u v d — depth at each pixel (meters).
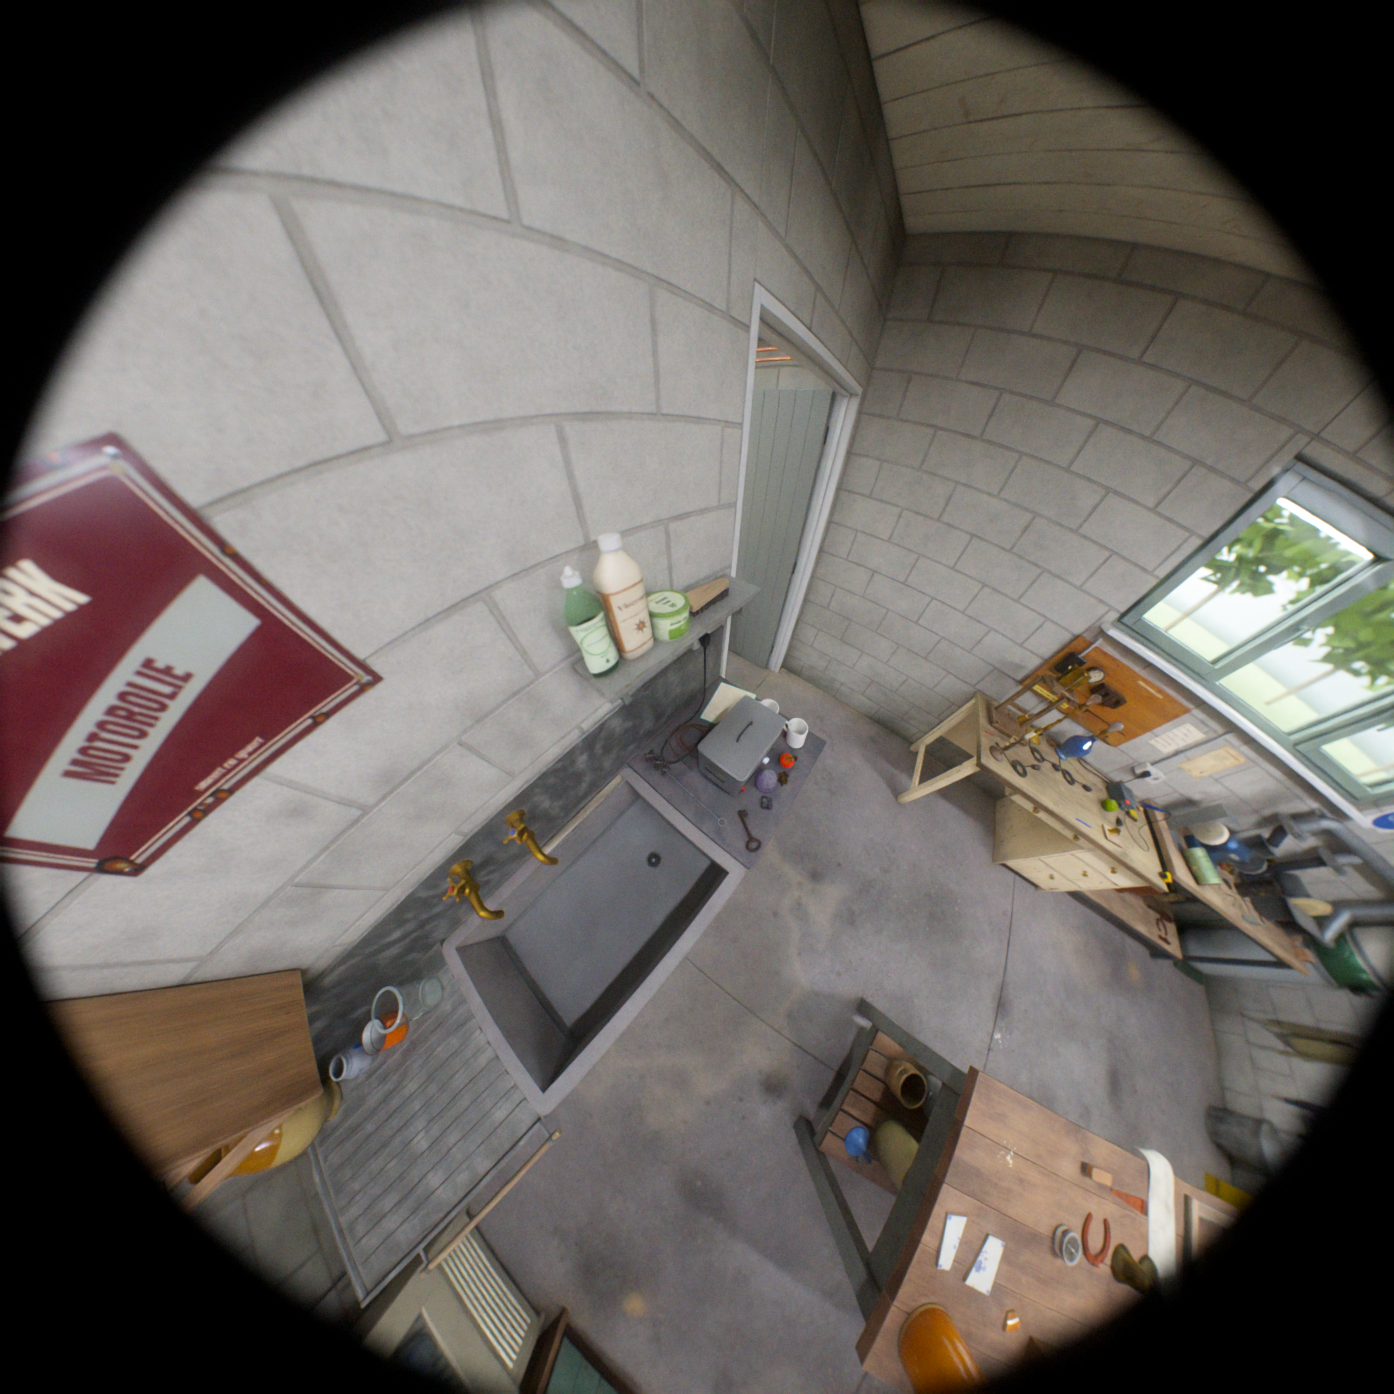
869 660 1.774
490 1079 0.288
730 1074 0.707
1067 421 0.424
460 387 0.148
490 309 0.118
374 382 0.097
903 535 1.132
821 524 1.306
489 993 0.433
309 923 0.188
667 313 0.223
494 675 0.374
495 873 0.569
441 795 0.367
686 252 0.170
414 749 0.299
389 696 0.244
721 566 0.756
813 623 1.912
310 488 0.101
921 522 1.032
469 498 0.221
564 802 0.705
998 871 1.239
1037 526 0.695
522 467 0.247
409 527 0.187
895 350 0.615
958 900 1.165
